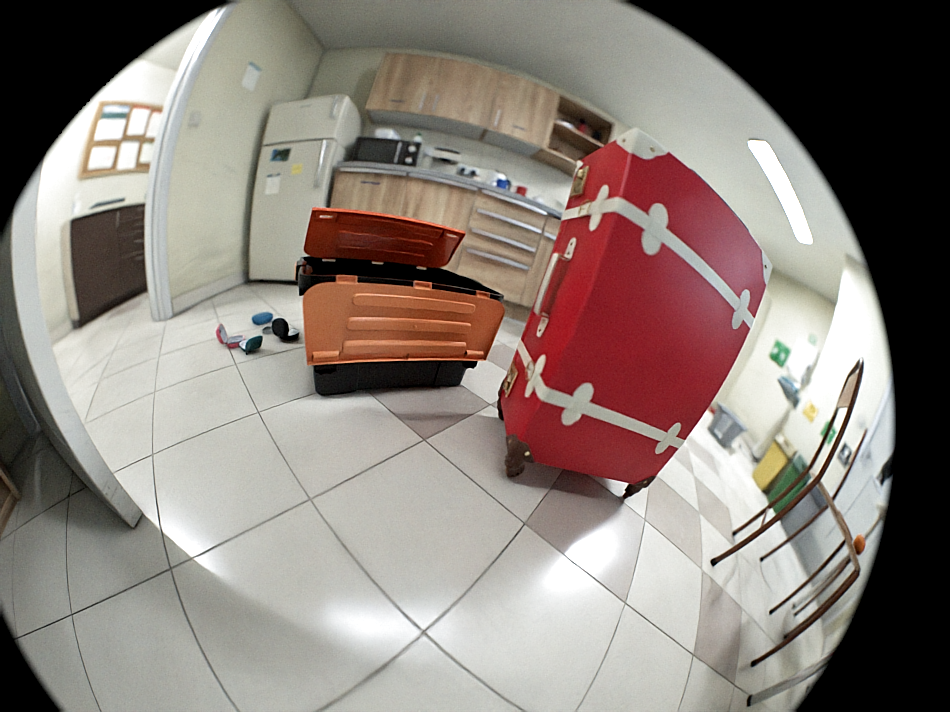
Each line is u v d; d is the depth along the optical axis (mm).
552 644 308
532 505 546
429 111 995
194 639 193
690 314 291
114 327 774
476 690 246
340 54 590
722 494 751
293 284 1620
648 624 322
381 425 649
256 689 179
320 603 313
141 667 105
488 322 713
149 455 385
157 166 360
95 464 181
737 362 1841
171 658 150
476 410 791
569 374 410
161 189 462
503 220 1377
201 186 705
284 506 421
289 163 1013
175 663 147
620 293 311
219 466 438
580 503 575
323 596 322
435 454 611
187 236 818
